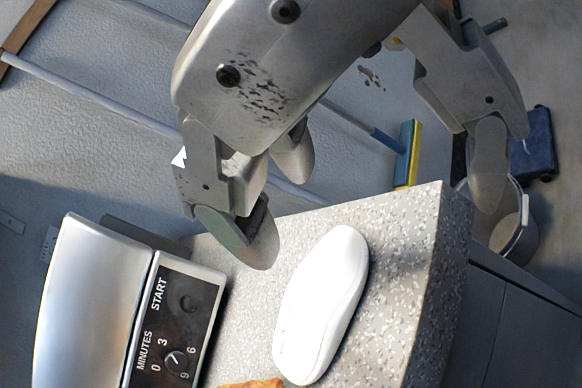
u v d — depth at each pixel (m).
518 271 0.317
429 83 0.095
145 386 0.307
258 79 0.079
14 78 0.562
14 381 0.438
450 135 1.276
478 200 0.127
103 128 0.673
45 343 0.261
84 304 0.297
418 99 1.209
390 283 0.199
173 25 0.725
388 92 1.128
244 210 0.132
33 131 0.584
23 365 0.469
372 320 0.197
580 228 0.758
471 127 0.104
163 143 0.738
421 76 0.098
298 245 0.306
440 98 0.097
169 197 0.726
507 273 0.302
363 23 0.069
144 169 0.708
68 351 0.273
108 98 0.625
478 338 0.262
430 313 0.175
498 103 0.090
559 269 0.782
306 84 0.078
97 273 0.311
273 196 0.850
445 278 0.185
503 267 0.298
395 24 0.073
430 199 0.199
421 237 0.193
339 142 0.980
